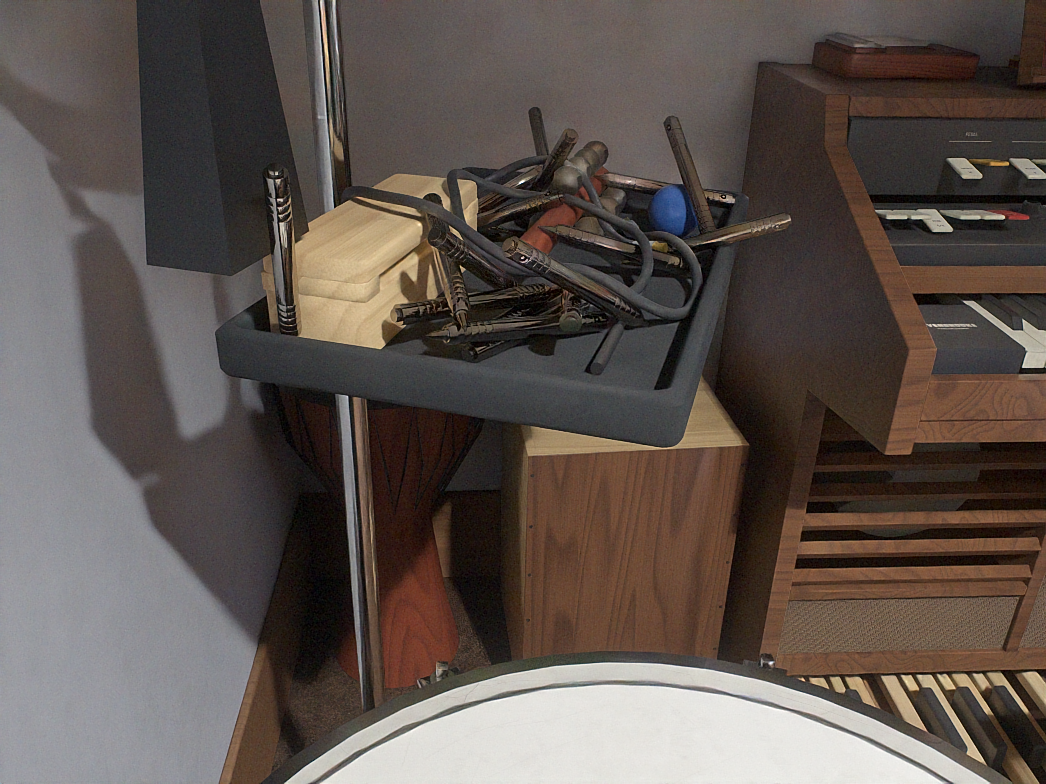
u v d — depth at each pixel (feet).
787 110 3.831
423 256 1.898
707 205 2.303
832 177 3.366
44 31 2.126
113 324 2.526
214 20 1.401
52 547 2.146
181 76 1.403
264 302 1.814
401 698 1.280
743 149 4.540
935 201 4.522
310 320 1.712
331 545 5.467
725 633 4.823
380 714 1.253
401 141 4.432
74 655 2.261
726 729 1.281
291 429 4.210
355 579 2.771
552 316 1.769
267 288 1.709
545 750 1.242
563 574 4.210
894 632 4.345
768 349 4.097
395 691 4.785
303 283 1.680
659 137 4.490
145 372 2.774
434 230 1.636
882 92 3.515
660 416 1.492
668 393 1.495
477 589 5.528
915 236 3.244
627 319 1.830
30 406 2.044
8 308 1.949
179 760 3.068
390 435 3.947
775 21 4.272
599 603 4.317
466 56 4.269
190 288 3.231
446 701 1.300
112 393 2.515
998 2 4.286
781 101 3.903
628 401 1.497
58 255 2.190
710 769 1.219
